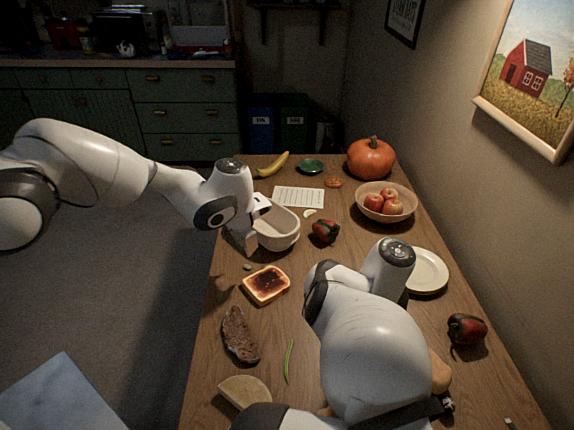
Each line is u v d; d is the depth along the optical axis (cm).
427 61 139.7
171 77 250.8
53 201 44.7
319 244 116.5
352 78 279.2
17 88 253.5
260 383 76.0
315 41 292.8
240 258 110.7
